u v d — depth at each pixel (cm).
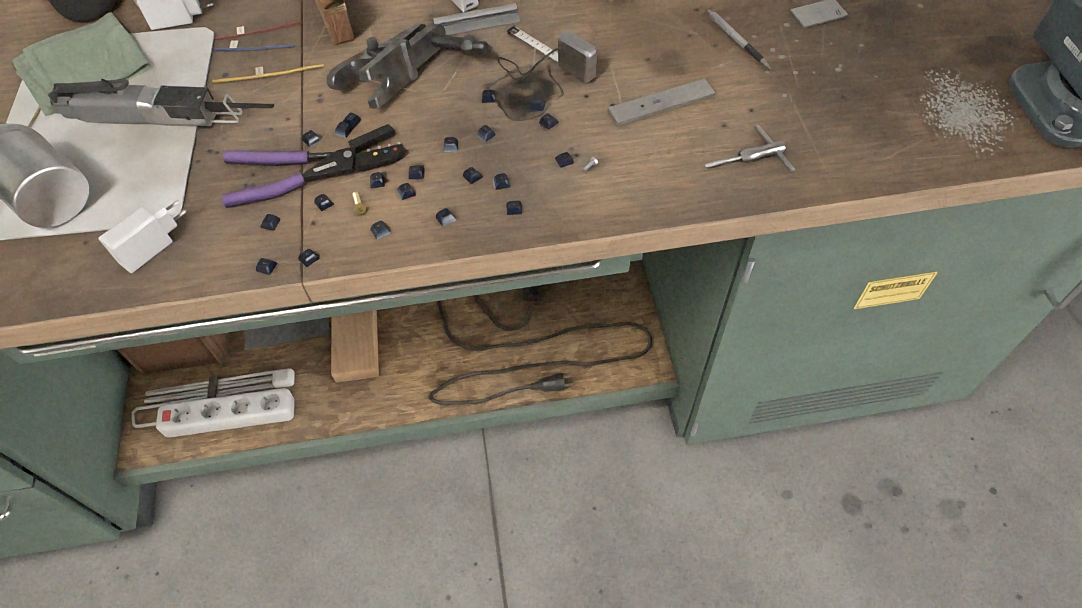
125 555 162.0
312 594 156.9
